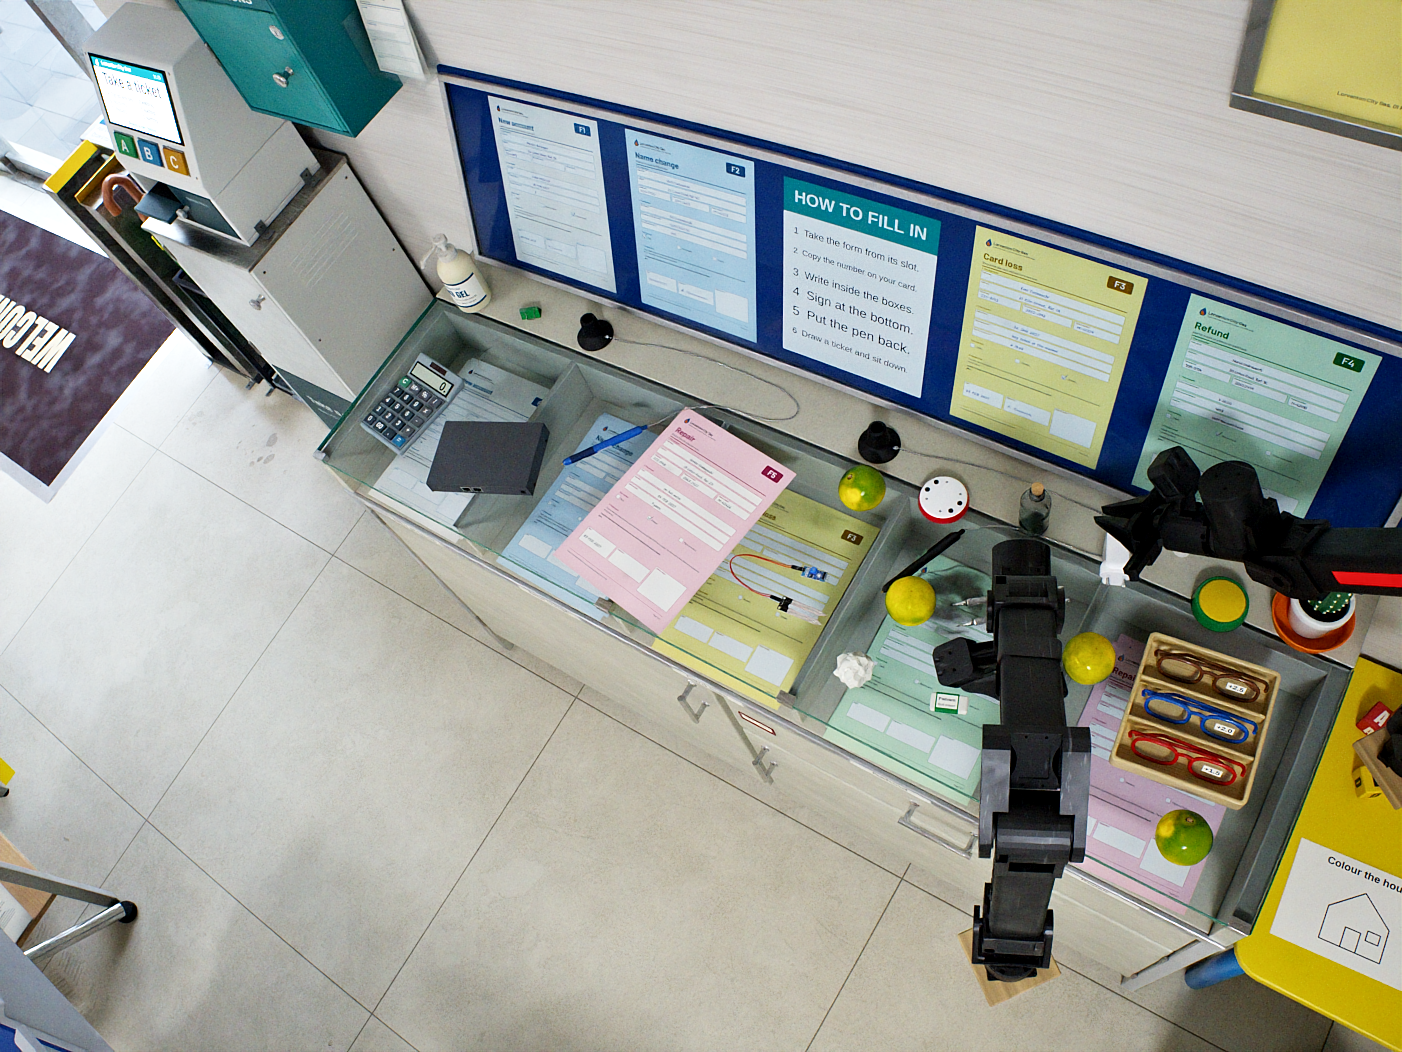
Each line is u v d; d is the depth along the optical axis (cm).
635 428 159.4
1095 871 127.2
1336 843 143.0
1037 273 123.5
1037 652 92.6
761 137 135.1
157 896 239.2
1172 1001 181.4
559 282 175.6
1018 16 97.5
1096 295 120.6
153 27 176.7
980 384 139.4
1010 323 130.4
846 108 121.9
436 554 190.2
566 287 175.1
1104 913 141.4
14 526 307.6
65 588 290.5
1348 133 86.1
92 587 288.0
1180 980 182.7
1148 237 112.3
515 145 161.4
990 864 154.8
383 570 266.0
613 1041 201.9
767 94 127.3
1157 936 135.9
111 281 349.8
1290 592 105.6
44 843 253.3
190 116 175.4
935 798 136.7
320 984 220.6
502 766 234.3
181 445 304.4
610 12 129.3
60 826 254.5
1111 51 94.9
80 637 280.8
